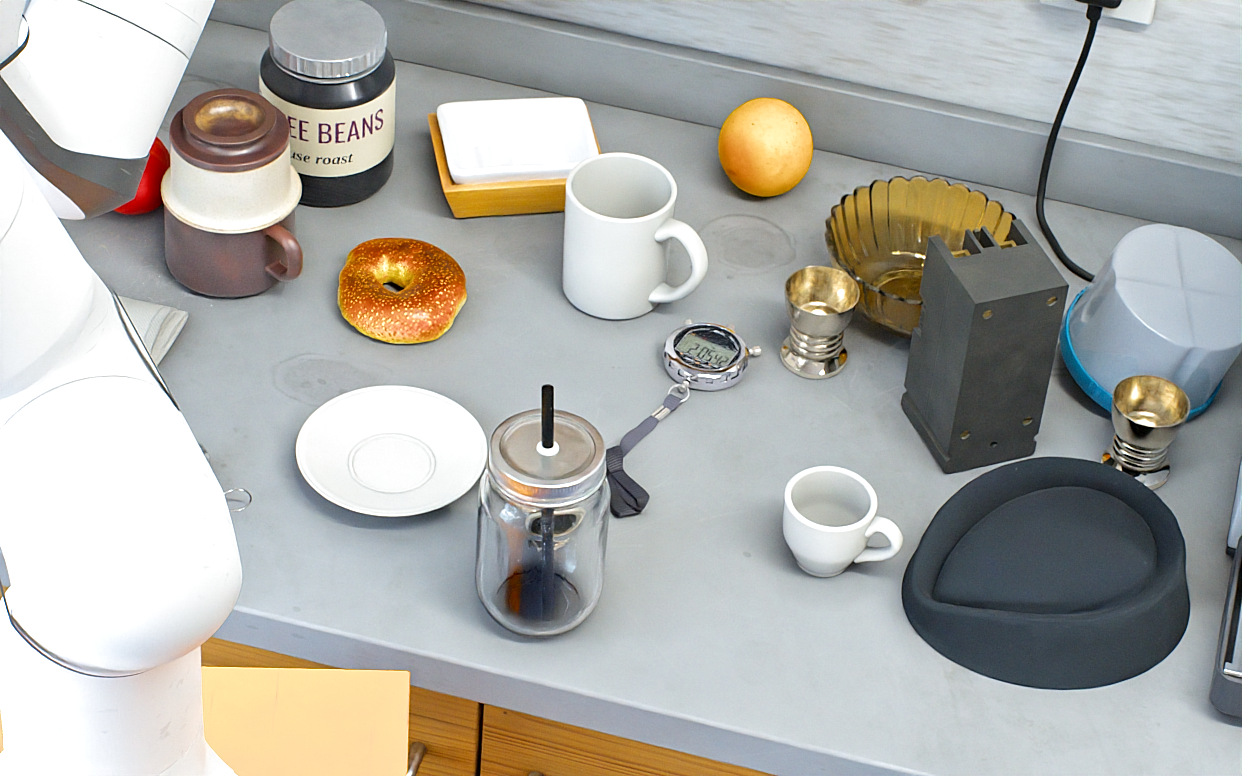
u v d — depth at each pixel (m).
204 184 2.138
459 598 2.001
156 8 1.732
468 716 2.028
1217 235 2.342
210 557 1.489
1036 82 2.316
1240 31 2.242
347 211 2.292
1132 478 2.050
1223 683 1.938
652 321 2.221
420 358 2.174
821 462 2.121
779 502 2.089
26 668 1.601
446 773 2.071
